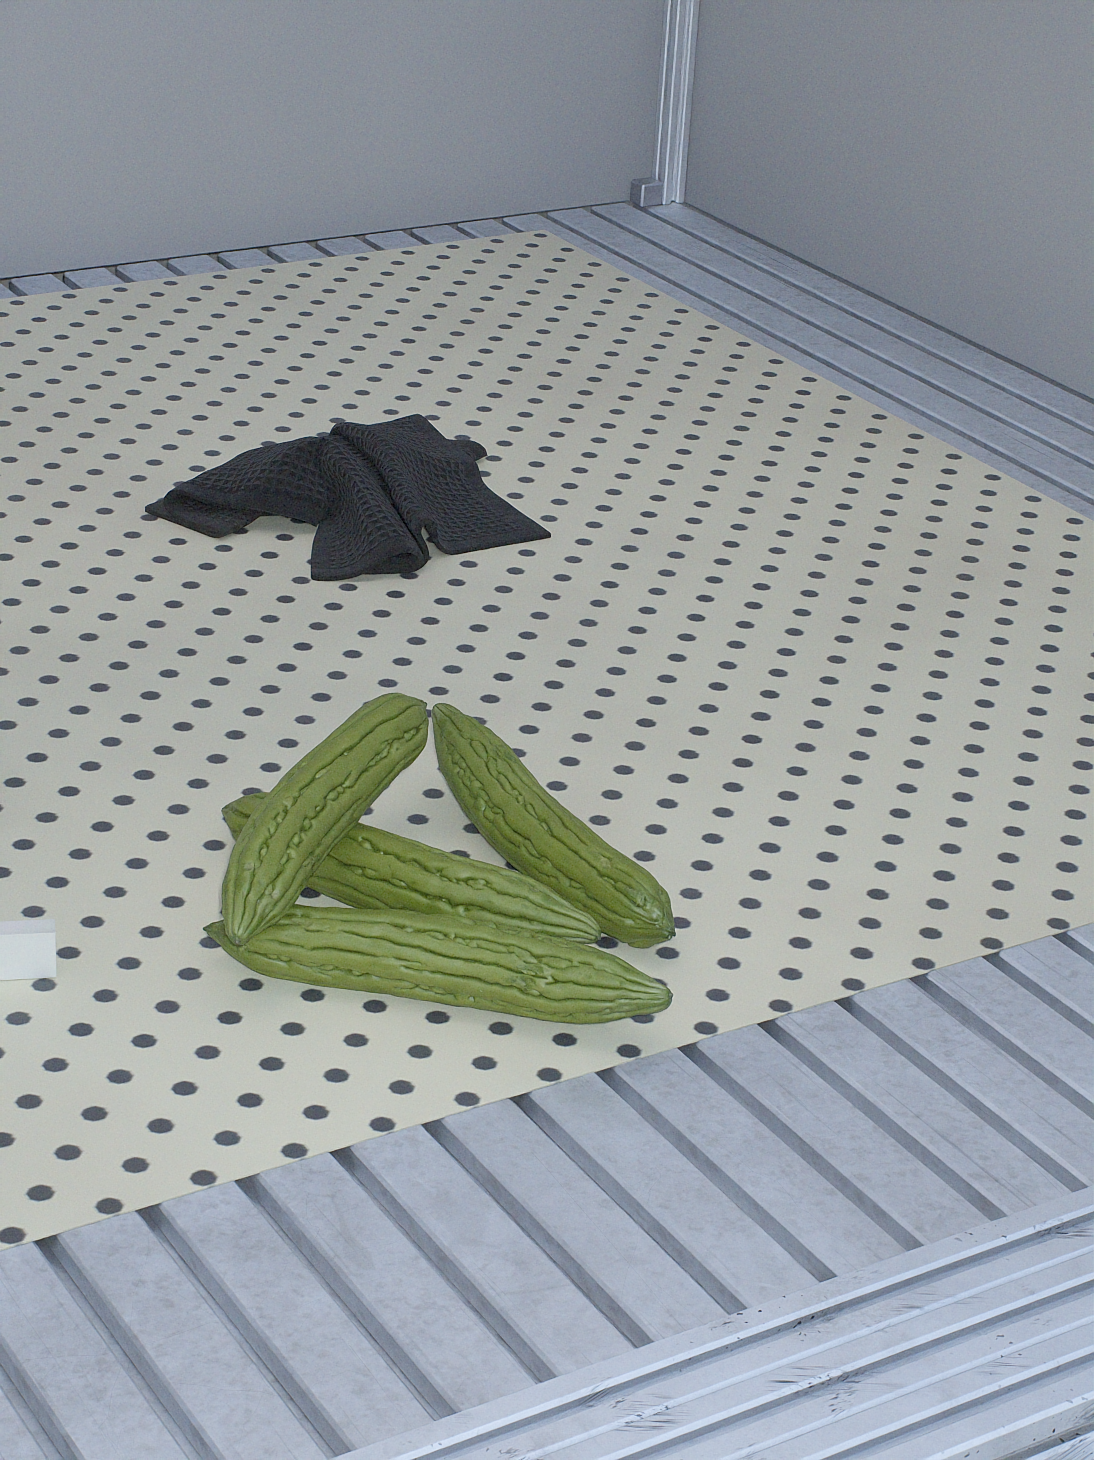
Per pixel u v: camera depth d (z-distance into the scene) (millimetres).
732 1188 1086
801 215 2114
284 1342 984
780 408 1834
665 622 1530
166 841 1289
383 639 1492
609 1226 1052
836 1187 1098
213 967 1195
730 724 1425
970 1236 1008
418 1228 1051
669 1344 946
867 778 1380
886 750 1408
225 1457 931
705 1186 1077
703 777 1372
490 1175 1081
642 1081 1138
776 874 1291
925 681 1481
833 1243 1050
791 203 2122
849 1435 911
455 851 1295
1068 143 1855
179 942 1212
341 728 1252
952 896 1282
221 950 1208
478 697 1437
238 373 1839
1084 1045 1180
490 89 2128
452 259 2076
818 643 1516
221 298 1970
